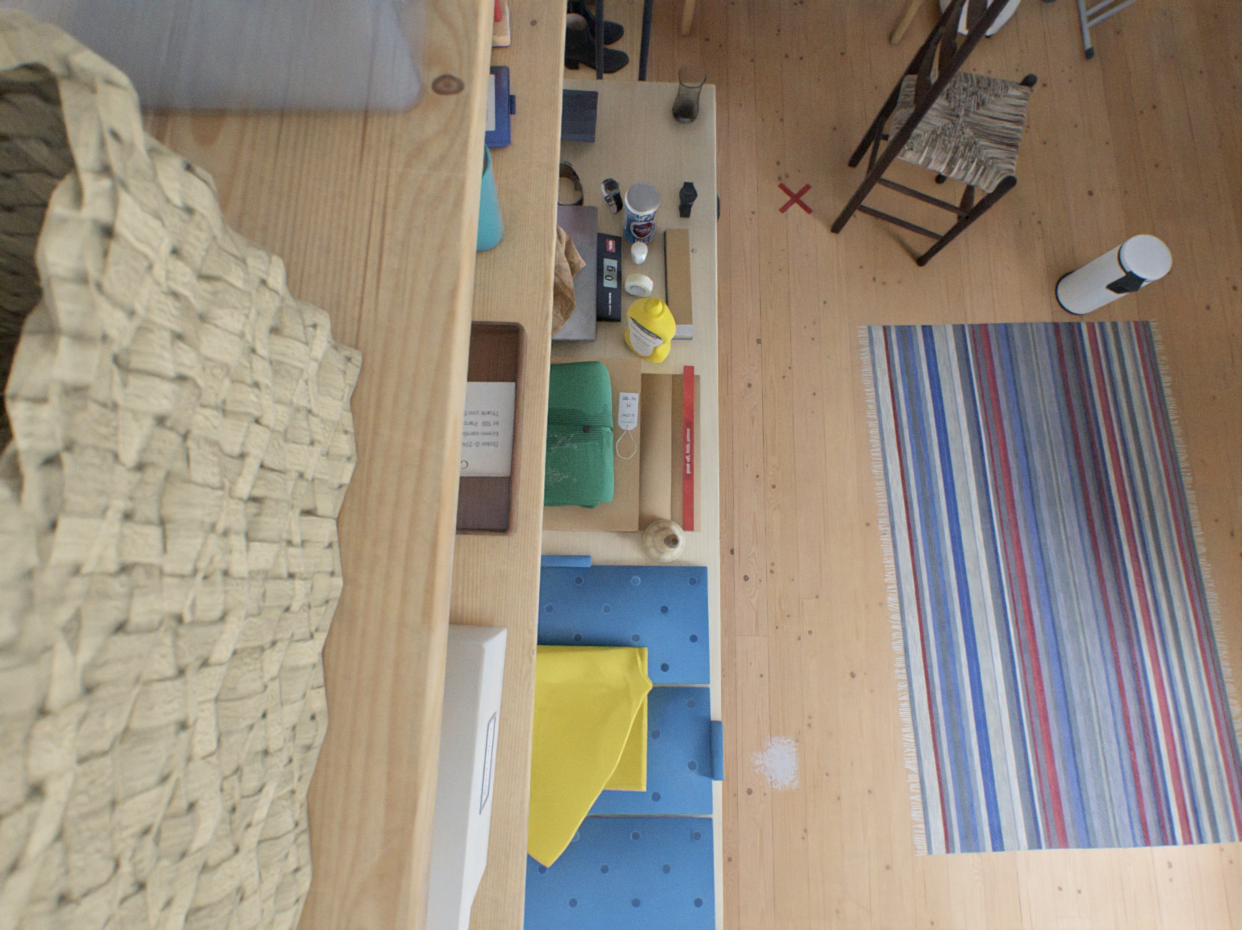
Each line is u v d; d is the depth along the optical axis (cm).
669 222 110.0
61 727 9.2
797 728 176.8
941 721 177.7
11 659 8.2
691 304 104.9
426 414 22.8
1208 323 204.1
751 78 218.7
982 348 200.3
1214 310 205.1
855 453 192.9
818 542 187.3
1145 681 181.1
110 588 10.2
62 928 9.3
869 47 222.3
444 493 22.4
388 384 23.0
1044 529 189.2
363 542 21.9
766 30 222.8
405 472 22.4
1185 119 219.3
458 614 54.7
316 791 20.3
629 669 91.1
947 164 163.8
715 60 219.9
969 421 195.4
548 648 93.0
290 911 18.3
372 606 21.5
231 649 14.2
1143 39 225.6
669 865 89.0
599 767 89.8
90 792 10.1
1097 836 172.6
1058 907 169.2
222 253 13.3
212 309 13.0
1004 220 209.9
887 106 183.8
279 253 24.0
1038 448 194.2
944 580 185.6
